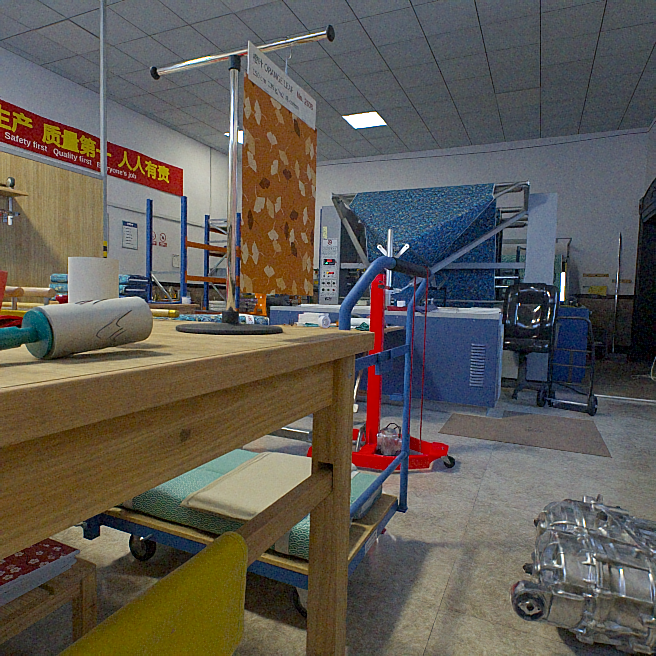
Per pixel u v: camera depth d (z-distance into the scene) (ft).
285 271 2.523
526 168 28.245
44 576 3.576
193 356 1.495
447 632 4.011
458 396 11.789
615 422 11.532
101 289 1.761
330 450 2.803
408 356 5.255
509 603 4.426
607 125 25.627
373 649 3.790
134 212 25.930
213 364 1.483
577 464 8.380
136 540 4.903
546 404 13.392
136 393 1.203
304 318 11.947
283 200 2.457
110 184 24.408
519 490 7.128
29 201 12.398
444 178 30.273
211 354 1.560
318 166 33.920
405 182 31.340
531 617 3.672
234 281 2.612
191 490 4.714
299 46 18.523
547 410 12.628
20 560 3.614
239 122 26.817
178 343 1.880
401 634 3.971
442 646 3.846
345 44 18.274
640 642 3.569
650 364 23.492
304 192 2.671
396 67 19.956
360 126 26.808
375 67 20.020
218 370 1.508
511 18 16.297
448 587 4.646
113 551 5.112
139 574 4.707
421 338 12.107
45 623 3.974
